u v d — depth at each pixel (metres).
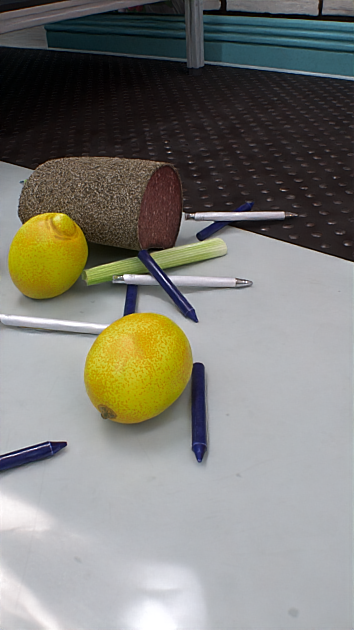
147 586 0.321
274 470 0.384
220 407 0.438
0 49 1.919
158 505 0.367
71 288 0.594
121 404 0.390
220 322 0.529
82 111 1.161
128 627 0.302
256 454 0.397
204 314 0.541
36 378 0.478
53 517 0.363
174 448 0.406
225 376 0.467
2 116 1.172
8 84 1.431
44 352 0.507
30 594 0.320
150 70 1.458
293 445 0.402
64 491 0.380
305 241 0.644
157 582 0.323
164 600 0.313
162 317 0.426
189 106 1.144
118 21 1.620
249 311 0.541
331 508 0.356
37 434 0.425
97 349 0.404
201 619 0.303
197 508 0.363
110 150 0.944
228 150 0.910
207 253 0.619
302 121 1.020
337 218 0.688
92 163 0.590
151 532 0.350
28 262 0.532
